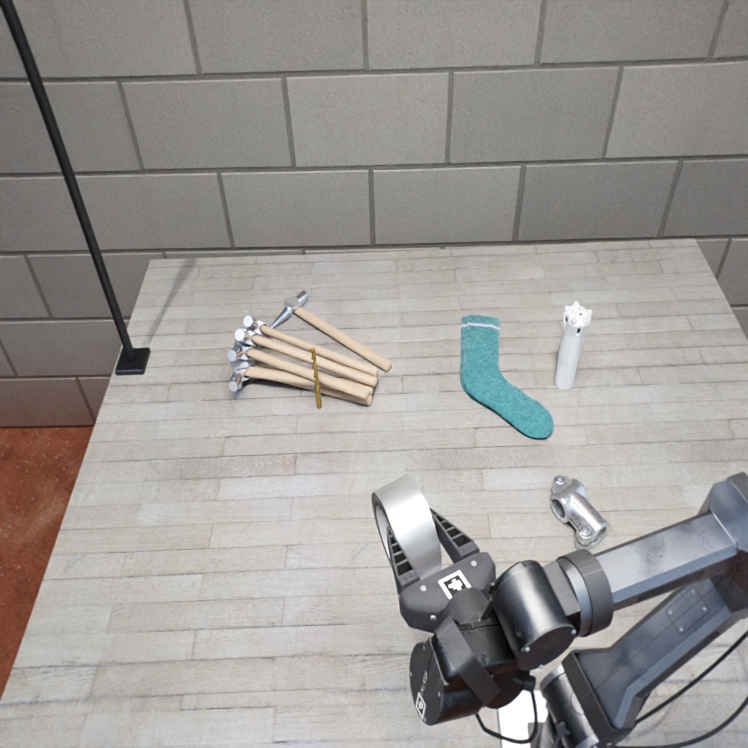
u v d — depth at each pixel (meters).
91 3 1.404
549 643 0.535
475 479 1.153
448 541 0.730
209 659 0.967
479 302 1.446
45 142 1.596
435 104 1.533
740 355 1.323
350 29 1.432
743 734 0.888
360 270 1.529
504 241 1.765
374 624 0.993
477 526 1.094
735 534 0.593
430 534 0.752
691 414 1.232
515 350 1.350
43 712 0.928
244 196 1.682
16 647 1.758
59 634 0.998
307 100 1.529
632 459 1.171
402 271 1.522
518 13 1.411
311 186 1.663
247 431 1.235
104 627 1.003
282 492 1.146
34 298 1.889
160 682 0.949
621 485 1.138
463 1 1.397
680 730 0.891
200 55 1.467
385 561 1.058
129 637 0.992
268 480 1.163
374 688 0.935
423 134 1.578
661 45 1.451
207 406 1.277
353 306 1.450
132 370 1.327
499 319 1.410
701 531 0.595
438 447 1.199
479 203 1.691
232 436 1.228
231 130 1.574
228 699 0.931
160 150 1.607
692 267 1.500
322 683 0.941
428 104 1.534
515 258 1.539
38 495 2.061
